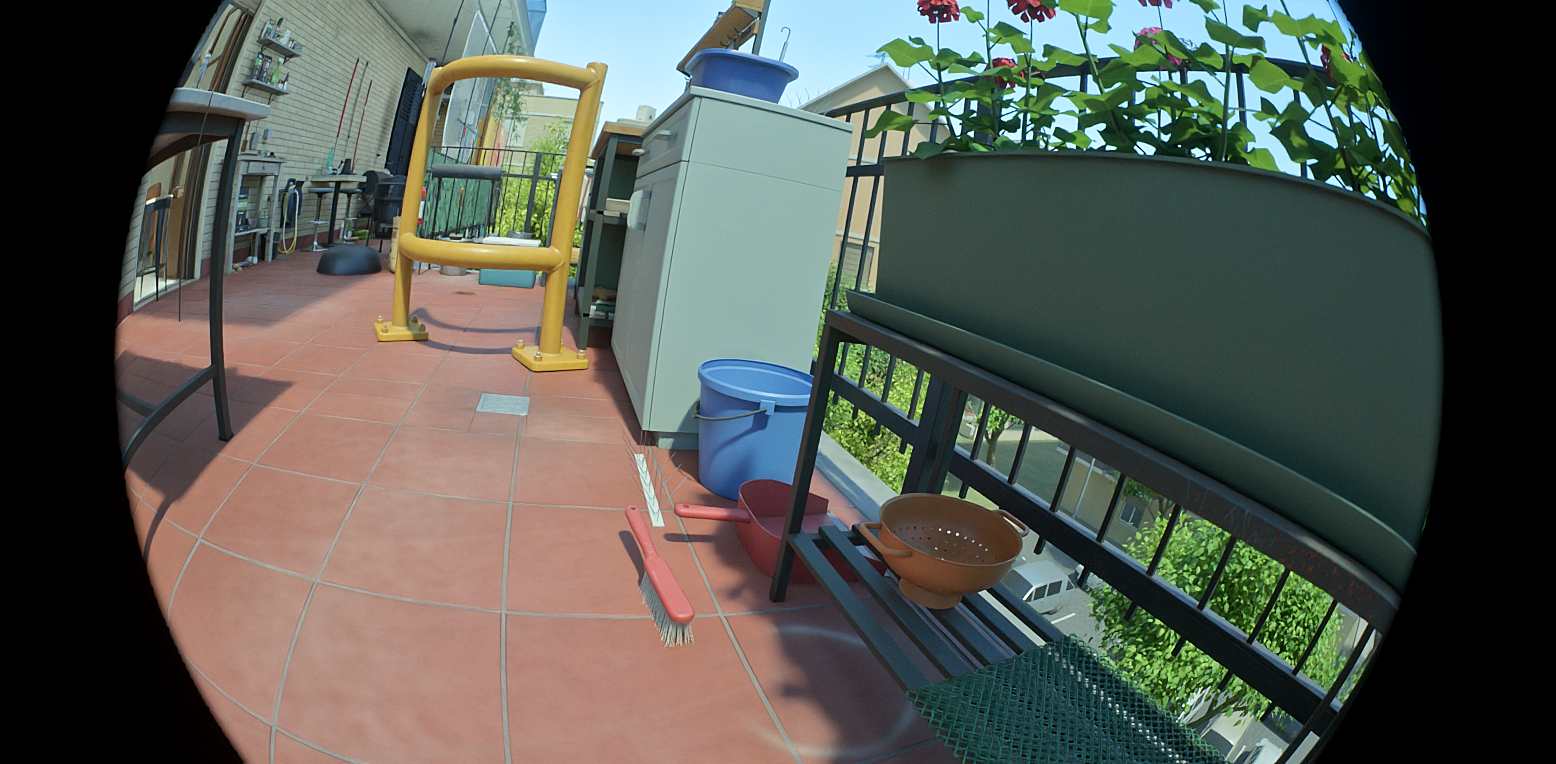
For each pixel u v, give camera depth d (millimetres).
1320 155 210
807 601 867
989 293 530
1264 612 396
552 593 743
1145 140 365
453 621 605
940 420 1057
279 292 2081
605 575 826
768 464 1158
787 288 1376
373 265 3100
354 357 1478
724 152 1230
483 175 3411
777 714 601
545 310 1837
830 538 825
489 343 1996
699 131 1196
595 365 1989
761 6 2020
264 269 2625
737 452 1147
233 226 2161
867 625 620
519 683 543
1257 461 234
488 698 498
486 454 1123
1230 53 262
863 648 760
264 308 1731
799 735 567
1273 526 203
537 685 551
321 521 671
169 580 245
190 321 1223
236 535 496
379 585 604
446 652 543
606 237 2804
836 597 673
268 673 315
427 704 443
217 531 464
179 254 1709
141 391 549
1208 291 296
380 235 3927
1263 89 252
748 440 1135
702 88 1165
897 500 758
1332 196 176
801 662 712
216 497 534
